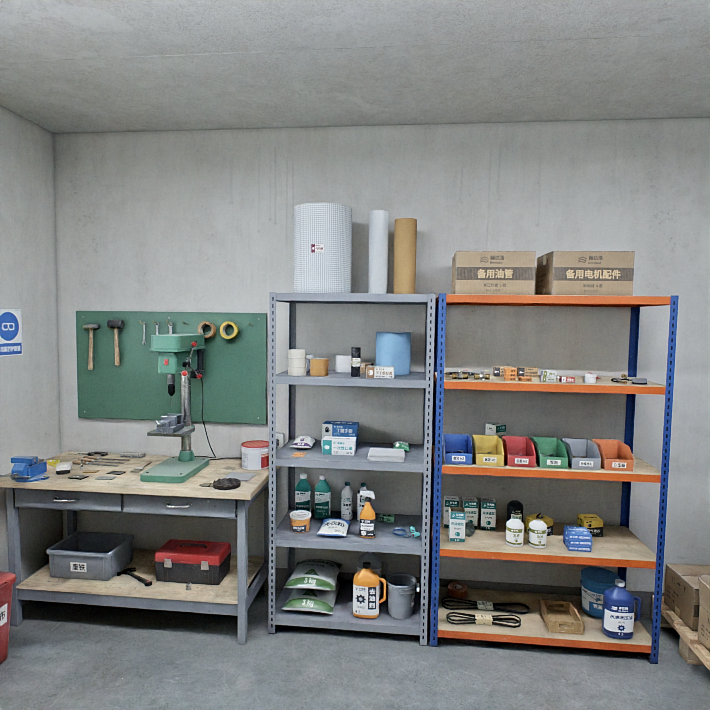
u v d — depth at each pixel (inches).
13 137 125.56
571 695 102.51
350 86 108.62
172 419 121.08
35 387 134.70
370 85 108.03
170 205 137.13
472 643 118.65
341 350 134.95
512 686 104.80
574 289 112.12
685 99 112.55
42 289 136.45
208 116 125.84
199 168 135.66
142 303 139.73
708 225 123.76
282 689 103.01
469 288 114.61
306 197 133.26
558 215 127.15
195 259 137.40
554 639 114.34
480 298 111.13
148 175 137.21
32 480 117.38
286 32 88.55
